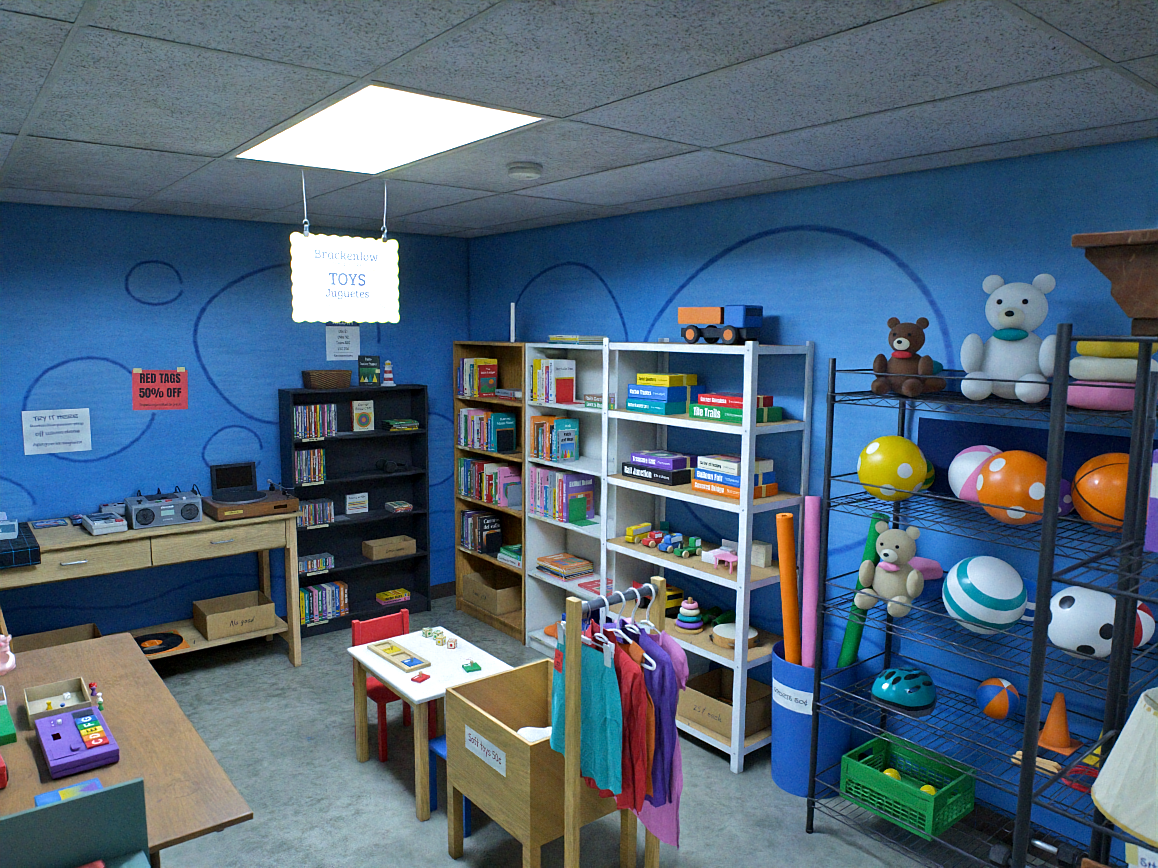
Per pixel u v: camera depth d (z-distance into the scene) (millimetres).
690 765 3527
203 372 4604
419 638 3611
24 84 2031
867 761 3119
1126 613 1720
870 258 3257
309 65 1899
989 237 2888
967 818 3089
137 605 4506
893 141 2615
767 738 3571
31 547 3655
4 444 4049
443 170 3183
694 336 3629
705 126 2458
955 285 2996
